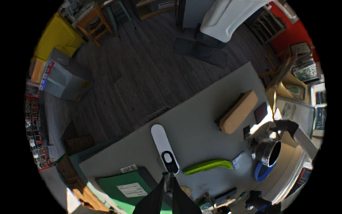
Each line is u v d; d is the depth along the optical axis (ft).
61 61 1.261
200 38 0.579
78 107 3.227
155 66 3.488
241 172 0.904
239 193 0.876
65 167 0.634
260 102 0.973
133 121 3.331
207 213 0.831
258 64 3.755
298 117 0.784
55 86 1.633
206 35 0.543
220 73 3.578
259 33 3.456
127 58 3.470
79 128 3.162
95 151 1.539
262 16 2.223
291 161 0.605
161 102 3.414
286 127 0.744
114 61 3.442
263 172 0.903
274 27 2.008
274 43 3.378
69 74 2.002
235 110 0.750
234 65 3.643
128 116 3.334
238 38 3.803
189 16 2.661
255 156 0.834
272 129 0.841
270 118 0.970
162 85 3.452
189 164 0.894
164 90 3.444
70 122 3.132
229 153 0.916
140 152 0.882
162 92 3.437
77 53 3.387
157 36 3.586
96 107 3.288
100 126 3.248
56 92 1.683
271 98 1.150
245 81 0.978
